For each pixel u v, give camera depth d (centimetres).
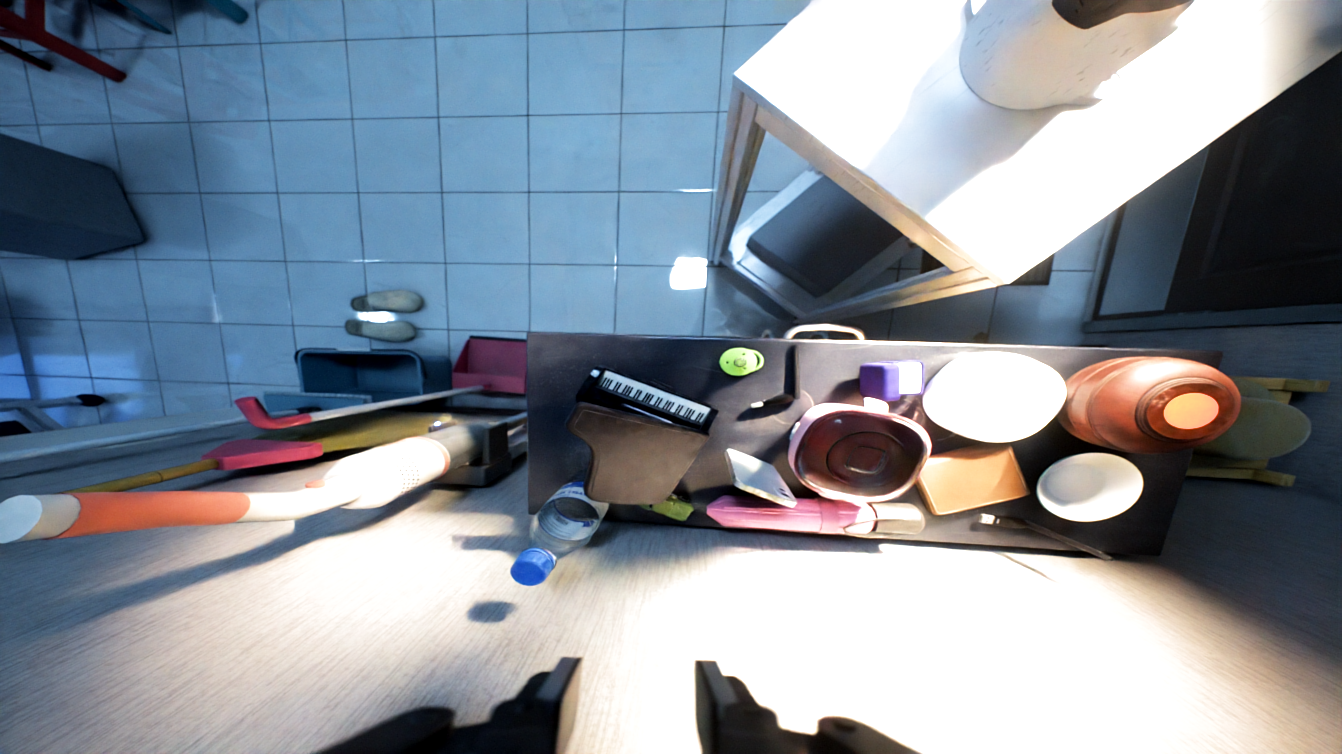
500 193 133.5
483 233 136.4
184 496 29.5
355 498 44.0
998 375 42.5
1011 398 42.7
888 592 41.7
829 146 43.1
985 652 33.6
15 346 160.8
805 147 46.1
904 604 39.8
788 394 47.8
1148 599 41.9
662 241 131.7
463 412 139.7
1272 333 84.6
